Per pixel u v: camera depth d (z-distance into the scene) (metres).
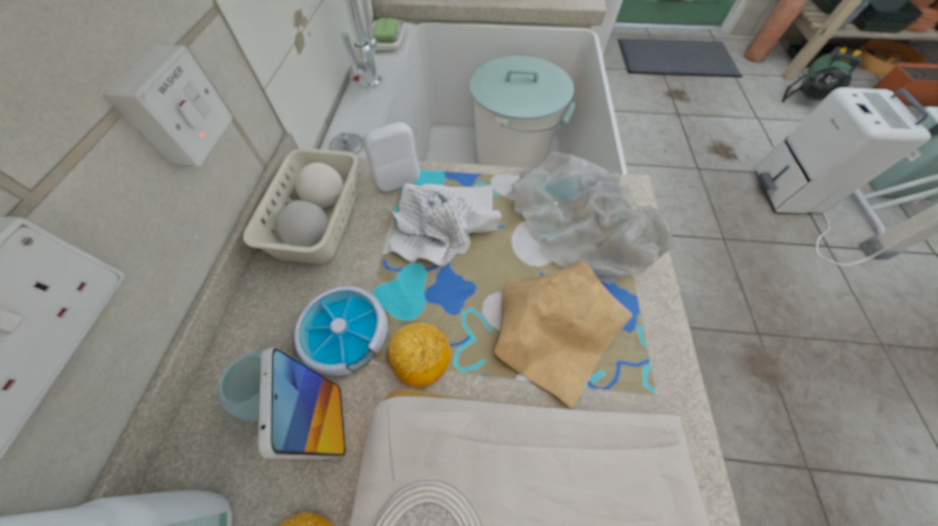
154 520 0.257
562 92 0.838
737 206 1.676
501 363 0.412
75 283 0.265
